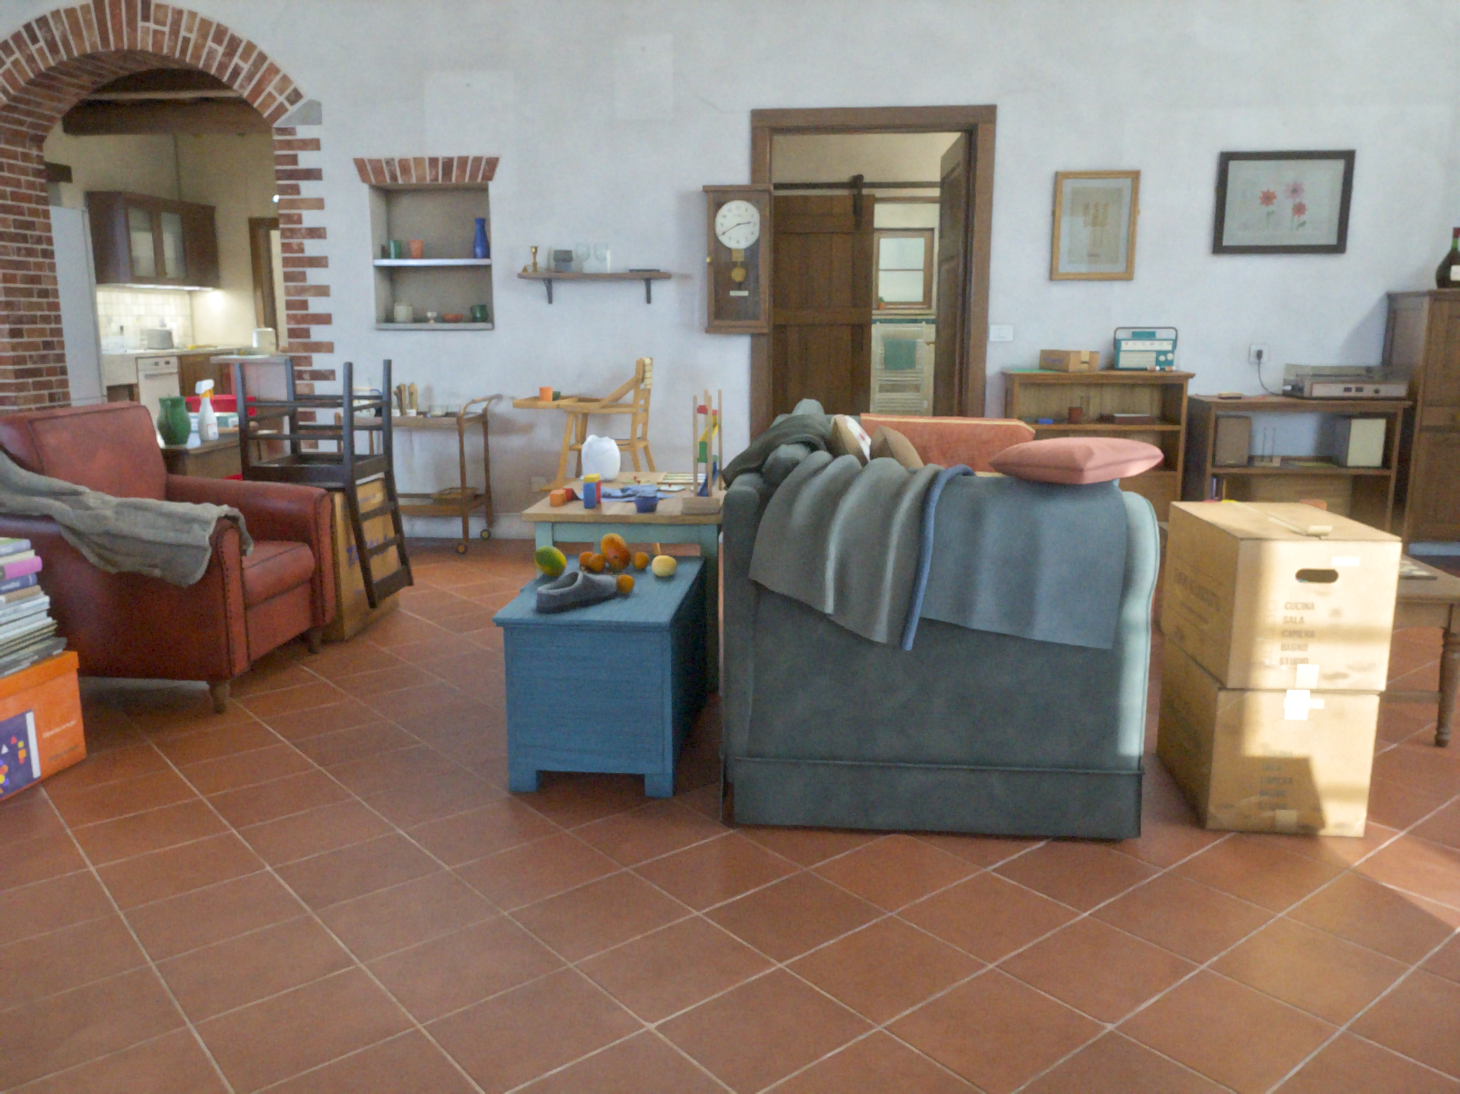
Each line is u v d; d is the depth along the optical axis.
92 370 7.488
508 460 6.286
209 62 6.023
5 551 3.003
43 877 2.511
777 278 9.090
